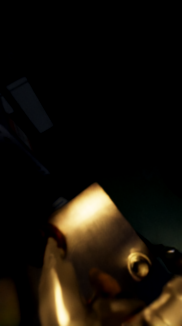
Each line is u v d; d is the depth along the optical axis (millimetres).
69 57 2701
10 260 423
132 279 339
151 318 102
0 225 686
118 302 149
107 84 2660
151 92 2227
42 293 151
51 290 133
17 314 297
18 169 612
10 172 594
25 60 2295
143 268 347
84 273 369
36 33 2093
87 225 443
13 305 304
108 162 1619
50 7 1912
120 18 2407
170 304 109
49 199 809
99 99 2406
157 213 1204
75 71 2987
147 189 1345
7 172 583
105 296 327
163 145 1593
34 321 315
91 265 377
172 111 1879
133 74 2700
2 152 589
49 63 2568
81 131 2021
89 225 442
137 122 1891
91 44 2752
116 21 2529
